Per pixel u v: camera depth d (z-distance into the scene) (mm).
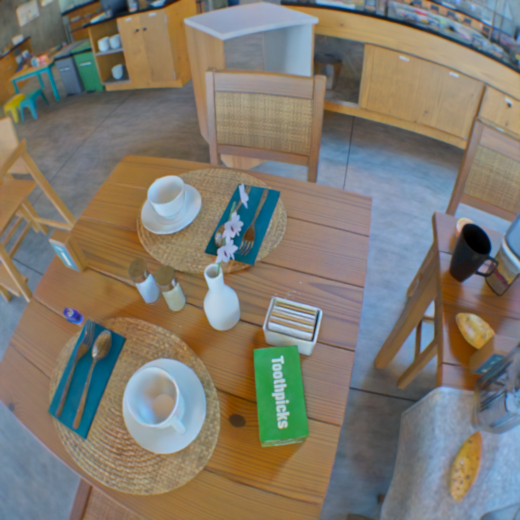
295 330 495
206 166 831
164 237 689
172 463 429
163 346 545
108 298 611
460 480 345
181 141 2234
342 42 2299
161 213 673
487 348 436
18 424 1079
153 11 2148
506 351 405
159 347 545
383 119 2299
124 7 2440
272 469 429
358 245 663
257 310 588
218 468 431
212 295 512
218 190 766
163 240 684
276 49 1914
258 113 1006
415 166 2002
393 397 1177
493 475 360
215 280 477
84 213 762
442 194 1843
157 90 2838
